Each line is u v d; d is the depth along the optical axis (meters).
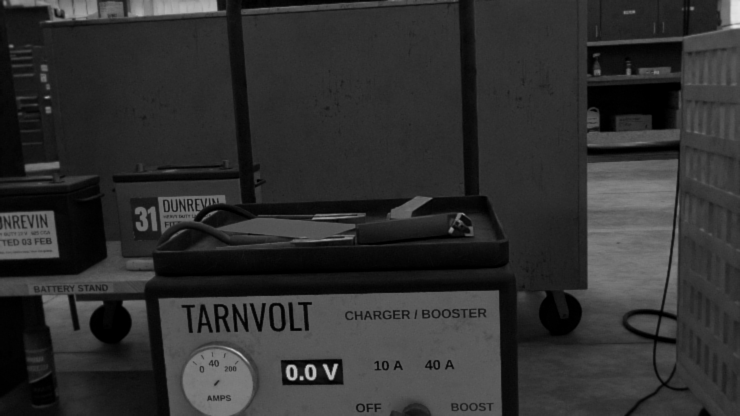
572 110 2.325
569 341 2.479
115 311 2.661
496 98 2.340
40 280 1.656
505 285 0.776
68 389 1.984
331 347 0.804
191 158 2.461
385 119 2.382
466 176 1.124
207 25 2.381
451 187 2.401
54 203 1.661
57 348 2.670
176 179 1.786
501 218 2.404
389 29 2.332
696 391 1.687
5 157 2.283
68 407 1.867
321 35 2.354
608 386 2.108
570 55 2.297
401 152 2.396
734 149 1.420
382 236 0.910
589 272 3.327
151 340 0.824
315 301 0.797
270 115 2.413
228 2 1.108
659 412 1.932
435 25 2.318
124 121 2.460
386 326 0.794
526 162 2.366
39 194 1.662
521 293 3.057
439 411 0.806
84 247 1.725
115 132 2.469
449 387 0.800
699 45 1.589
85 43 2.426
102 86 2.446
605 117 8.571
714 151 1.524
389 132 2.388
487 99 2.343
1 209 1.670
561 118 2.332
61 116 2.477
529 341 2.498
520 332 2.591
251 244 0.916
